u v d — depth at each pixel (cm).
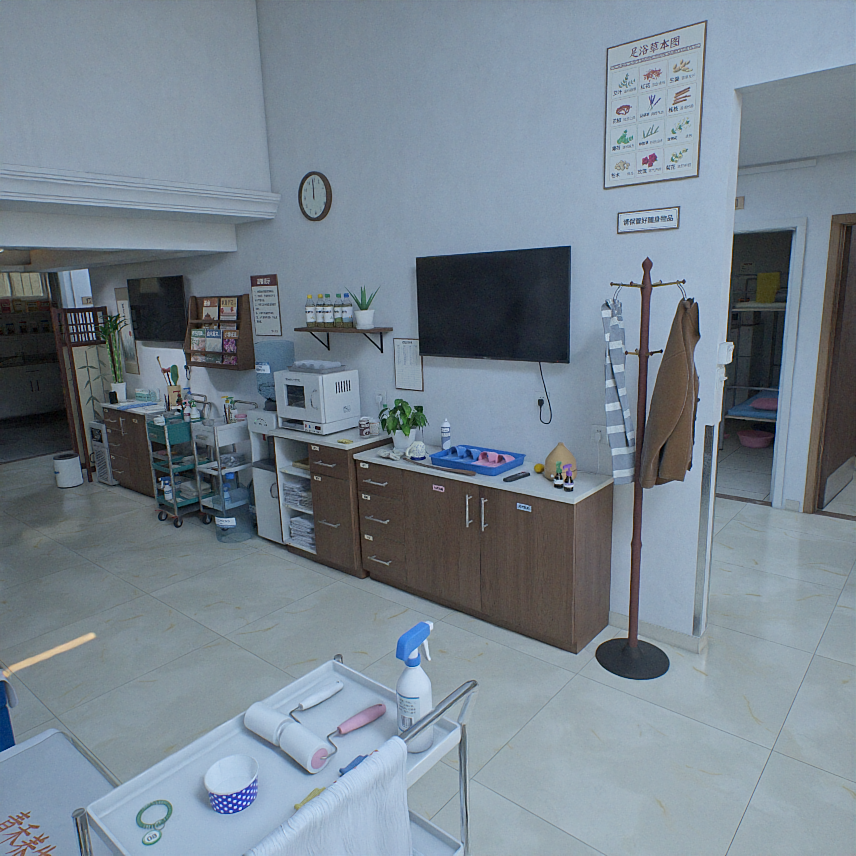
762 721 253.8
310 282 428.6
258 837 107.9
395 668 297.9
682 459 258.8
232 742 131.0
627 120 275.4
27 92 321.6
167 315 544.3
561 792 221.9
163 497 505.1
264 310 465.4
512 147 313.9
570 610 294.4
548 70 294.8
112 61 350.2
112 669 305.0
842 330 450.7
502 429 349.8
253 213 425.4
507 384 342.1
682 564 298.1
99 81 346.4
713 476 287.8
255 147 423.4
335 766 123.4
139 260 548.3
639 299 287.6
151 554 440.0
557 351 311.7
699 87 255.1
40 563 431.4
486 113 319.6
